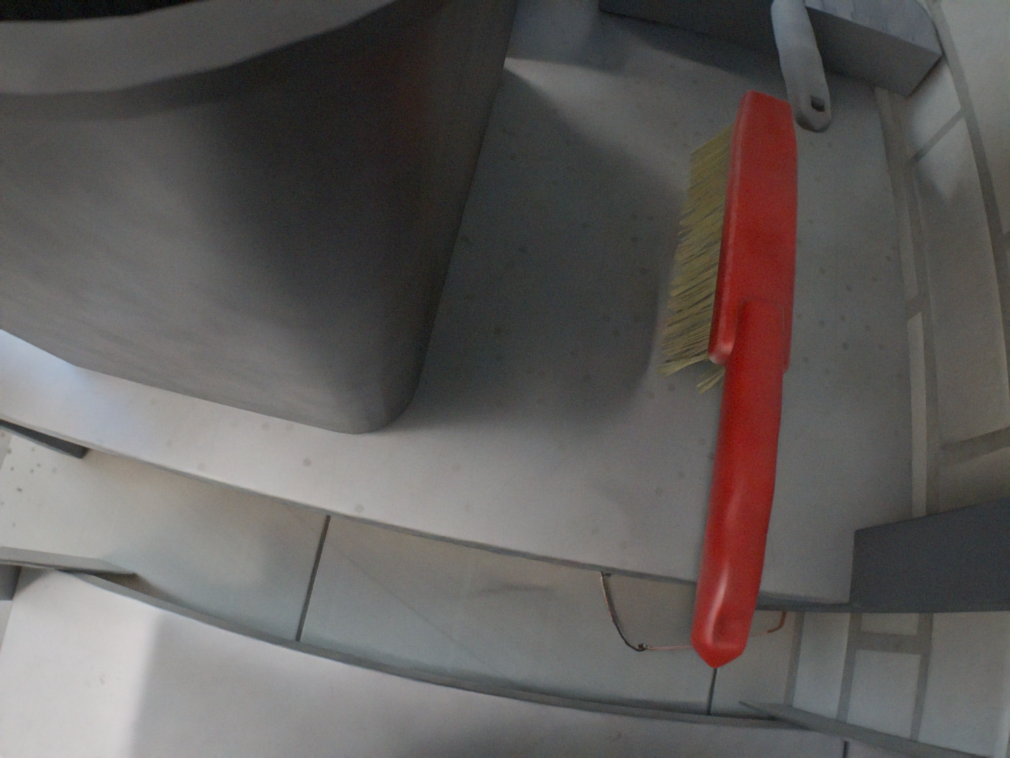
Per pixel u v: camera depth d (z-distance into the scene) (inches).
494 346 12.12
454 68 4.27
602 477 11.35
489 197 13.32
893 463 11.73
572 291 12.64
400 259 5.08
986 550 7.51
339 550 17.31
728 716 16.12
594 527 11.02
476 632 16.73
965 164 13.20
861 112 15.23
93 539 16.81
